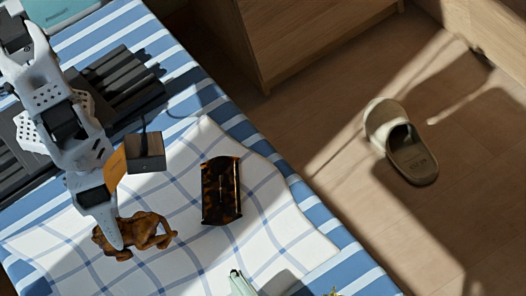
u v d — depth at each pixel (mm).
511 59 2552
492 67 2668
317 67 2810
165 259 1370
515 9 2400
